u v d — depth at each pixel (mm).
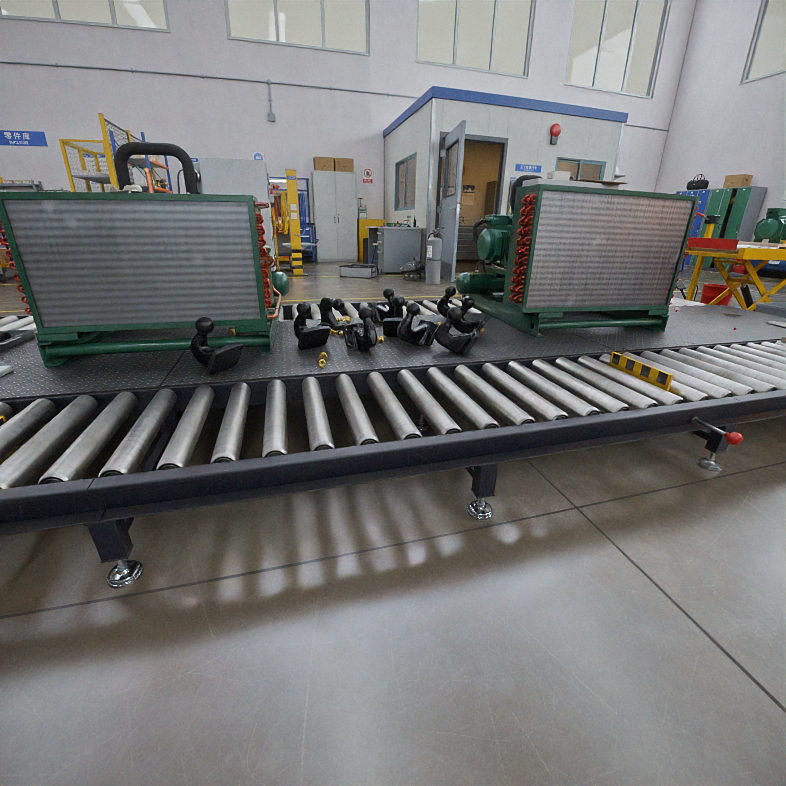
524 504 1126
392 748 584
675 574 897
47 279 1261
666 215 1767
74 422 1020
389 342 1714
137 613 779
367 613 797
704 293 3805
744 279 3162
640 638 752
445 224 5893
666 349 1703
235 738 589
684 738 595
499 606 817
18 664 674
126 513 799
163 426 1252
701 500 1151
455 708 637
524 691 662
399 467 977
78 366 1360
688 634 759
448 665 702
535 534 1015
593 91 8981
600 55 8749
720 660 709
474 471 1047
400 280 5762
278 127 7614
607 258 1781
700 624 778
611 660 712
